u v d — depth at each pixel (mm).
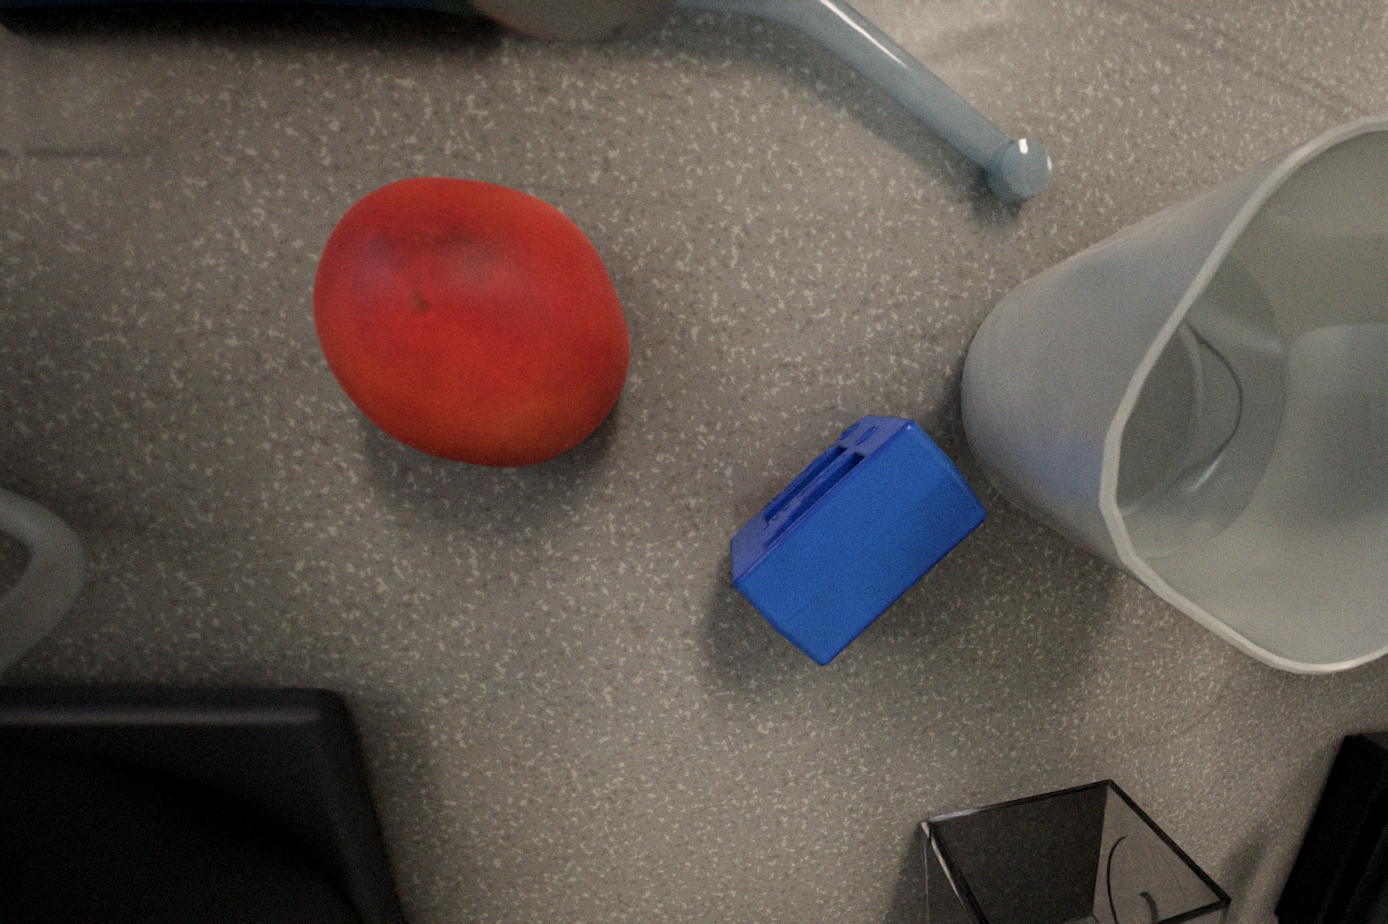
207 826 122
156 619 126
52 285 95
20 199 87
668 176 132
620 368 125
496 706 167
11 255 90
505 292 96
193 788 125
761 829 215
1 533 106
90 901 94
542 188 124
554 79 116
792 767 210
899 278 161
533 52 112
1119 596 228
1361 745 302
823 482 145
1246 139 174
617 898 206
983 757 236
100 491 112
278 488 127
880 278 159
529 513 152
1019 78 148
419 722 161
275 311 114
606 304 115
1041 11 142
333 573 139
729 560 176
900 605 200
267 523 129
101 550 116
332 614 142
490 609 157
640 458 157
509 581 156
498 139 117
